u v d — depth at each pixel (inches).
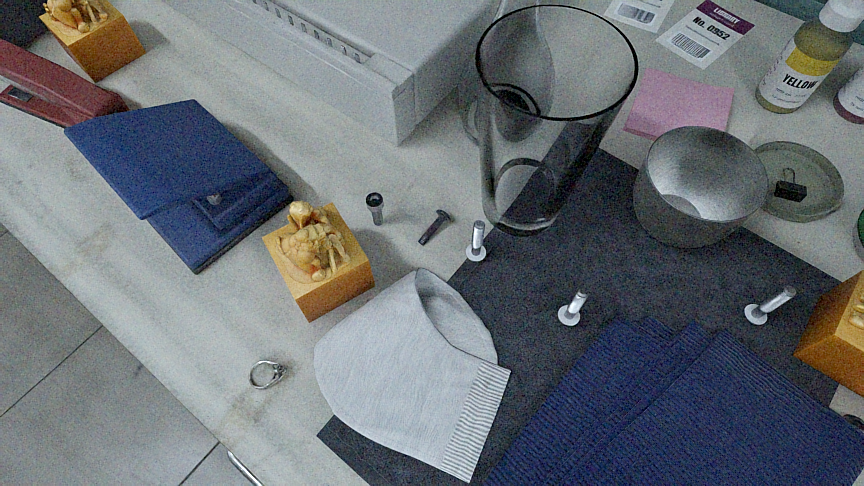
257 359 14.80
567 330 14.82
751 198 14.67
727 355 13.99
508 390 14.08
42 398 45.14
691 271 15.58
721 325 14.79
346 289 14.88
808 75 16.88
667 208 13.92
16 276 50.66
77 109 17.39
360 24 17.09
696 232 14.06
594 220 16.47
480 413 13.69
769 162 17.48
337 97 18.02
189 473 42.12
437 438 13.45
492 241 16.20
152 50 20.69
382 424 13.65
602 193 16.93
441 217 16.39
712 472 12.56
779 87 17.70
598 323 14.89
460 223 16.71
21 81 17.49
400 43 16.64
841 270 15.67
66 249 16.59
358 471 13.22
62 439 43.53
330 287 14.27
